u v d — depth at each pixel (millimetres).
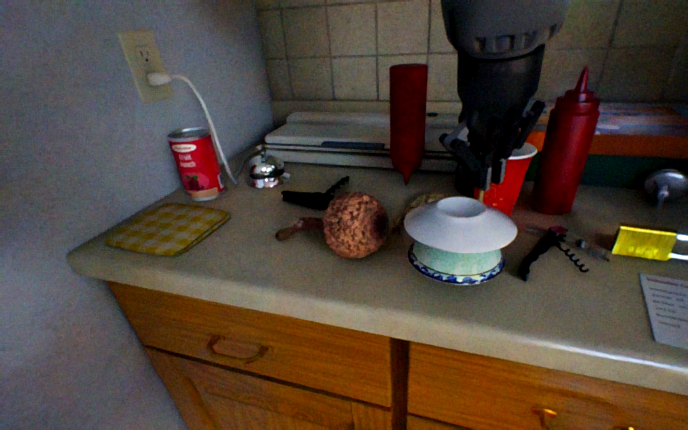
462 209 384
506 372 389
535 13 282
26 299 481
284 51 895
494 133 385
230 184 704
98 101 540
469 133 398
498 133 389
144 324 578
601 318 355
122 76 570
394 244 489
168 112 662
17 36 438
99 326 584
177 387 667
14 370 478
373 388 479
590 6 676
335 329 438
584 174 602
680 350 318
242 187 688
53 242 504
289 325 462
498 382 401
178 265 476
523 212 544
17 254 465
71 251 522
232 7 790
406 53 814
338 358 468
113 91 560
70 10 489
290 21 853
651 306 364
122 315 622
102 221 568
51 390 526
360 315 391
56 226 505
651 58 689
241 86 851
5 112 436
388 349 429
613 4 665
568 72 741
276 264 465
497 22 289
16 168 453
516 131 402
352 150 715
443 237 355
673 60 681
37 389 507
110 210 578
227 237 531
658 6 648
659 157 551
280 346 494
